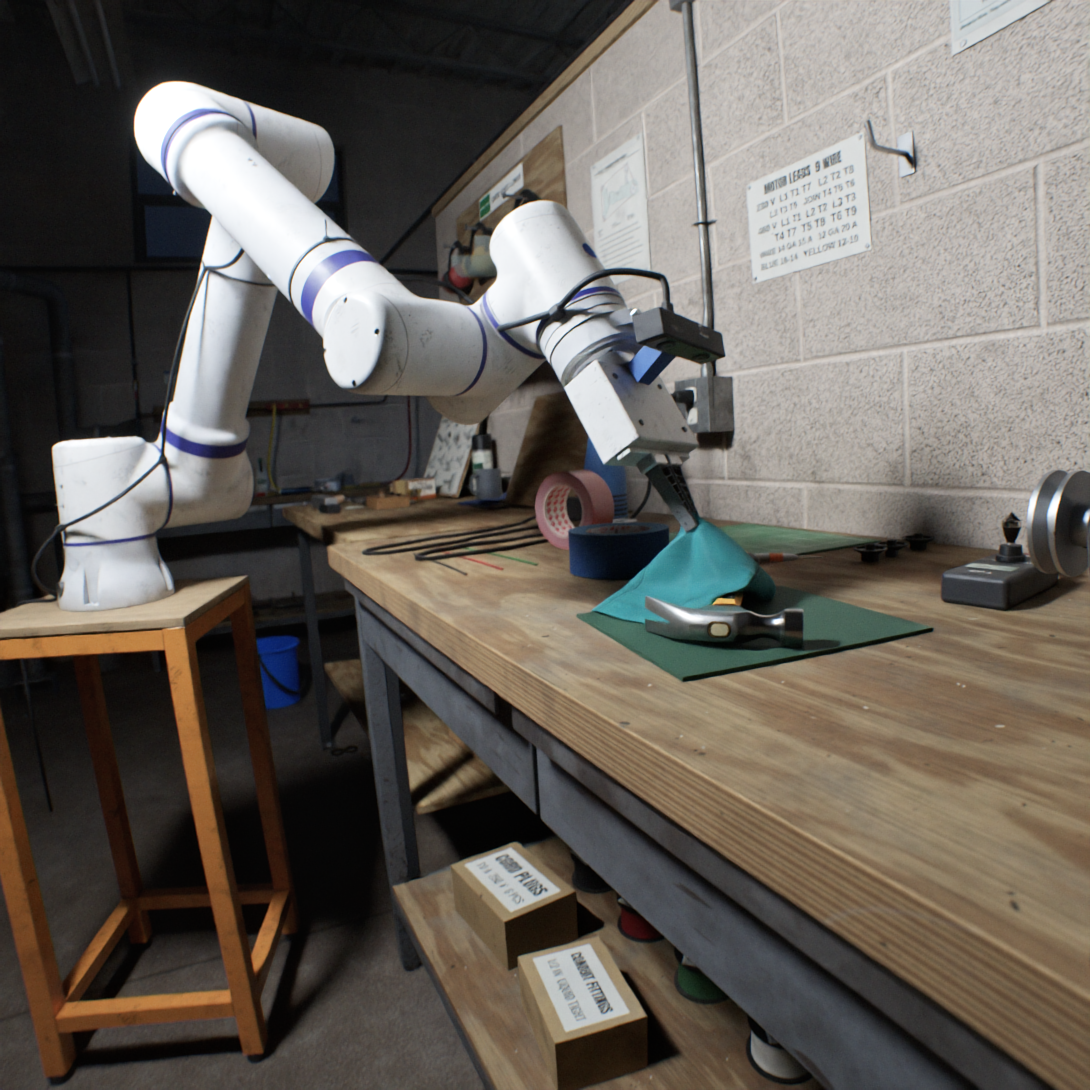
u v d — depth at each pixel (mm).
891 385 980
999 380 829
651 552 815
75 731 2720
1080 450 748
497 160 2103
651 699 430
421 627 749
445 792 1550
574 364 677
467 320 710
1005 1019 192
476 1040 925
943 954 211
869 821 269
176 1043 1162
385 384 654
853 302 1020
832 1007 303
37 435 3653
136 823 1975
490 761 703
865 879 240
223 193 775
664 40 1324
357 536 1407
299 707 2977
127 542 1119
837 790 297
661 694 437
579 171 1683
